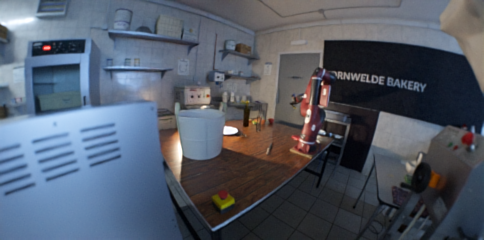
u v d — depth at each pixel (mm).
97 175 202
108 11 1133
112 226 219
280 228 1112
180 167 785
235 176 770
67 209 129
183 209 1220
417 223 314
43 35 548
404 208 370
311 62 2478
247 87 3582
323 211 1297
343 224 1083
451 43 716
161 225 365
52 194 106
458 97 787
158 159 351
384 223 962
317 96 1023
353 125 2095
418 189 253
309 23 2296
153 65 1913
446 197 155
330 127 2387
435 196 205
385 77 1612
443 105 992
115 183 240
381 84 1676
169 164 795
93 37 1123
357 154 2074
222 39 2714
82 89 852
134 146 284
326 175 2019
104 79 1413
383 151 1757
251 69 3537
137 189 294
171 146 1043
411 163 778
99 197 201
